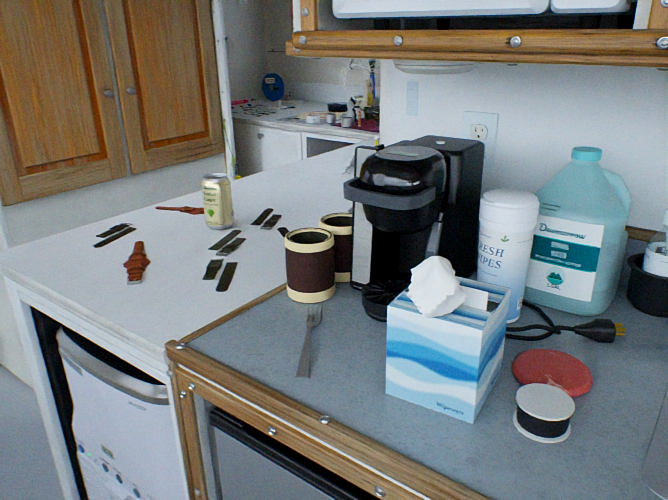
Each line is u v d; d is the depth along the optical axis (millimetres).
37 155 1881
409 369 666
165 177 2340
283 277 1023
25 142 1840
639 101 872
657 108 860
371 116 2429
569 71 920
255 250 1146
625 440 615
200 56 2334
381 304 842
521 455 597
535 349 762
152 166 2252
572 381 693
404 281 915
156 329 856
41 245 1192
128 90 2066
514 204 773
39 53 1814
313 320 874
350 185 815
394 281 915
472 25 1093
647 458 587
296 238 950
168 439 994
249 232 1245
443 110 1081
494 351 674
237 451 769
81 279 1029
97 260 1111
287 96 3206
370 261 924
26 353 1235
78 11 1891
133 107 2125
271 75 2940
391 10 770
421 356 650
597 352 777
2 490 1722
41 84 1840
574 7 631
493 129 1026
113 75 2054
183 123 2331
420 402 675
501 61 675
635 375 726
